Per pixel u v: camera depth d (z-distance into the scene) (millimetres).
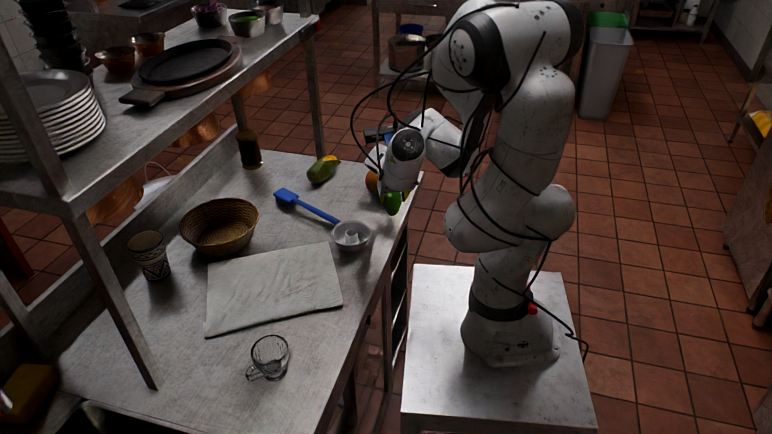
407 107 4103
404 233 1814
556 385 1045
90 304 1209
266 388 1018
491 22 718
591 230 2812
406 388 1046
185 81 1007
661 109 4002
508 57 728
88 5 3367
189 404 992
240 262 1318
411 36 4115
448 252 2684
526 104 743
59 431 959
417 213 2963
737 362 2107
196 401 997
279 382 1029
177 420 966
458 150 1079
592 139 3633
